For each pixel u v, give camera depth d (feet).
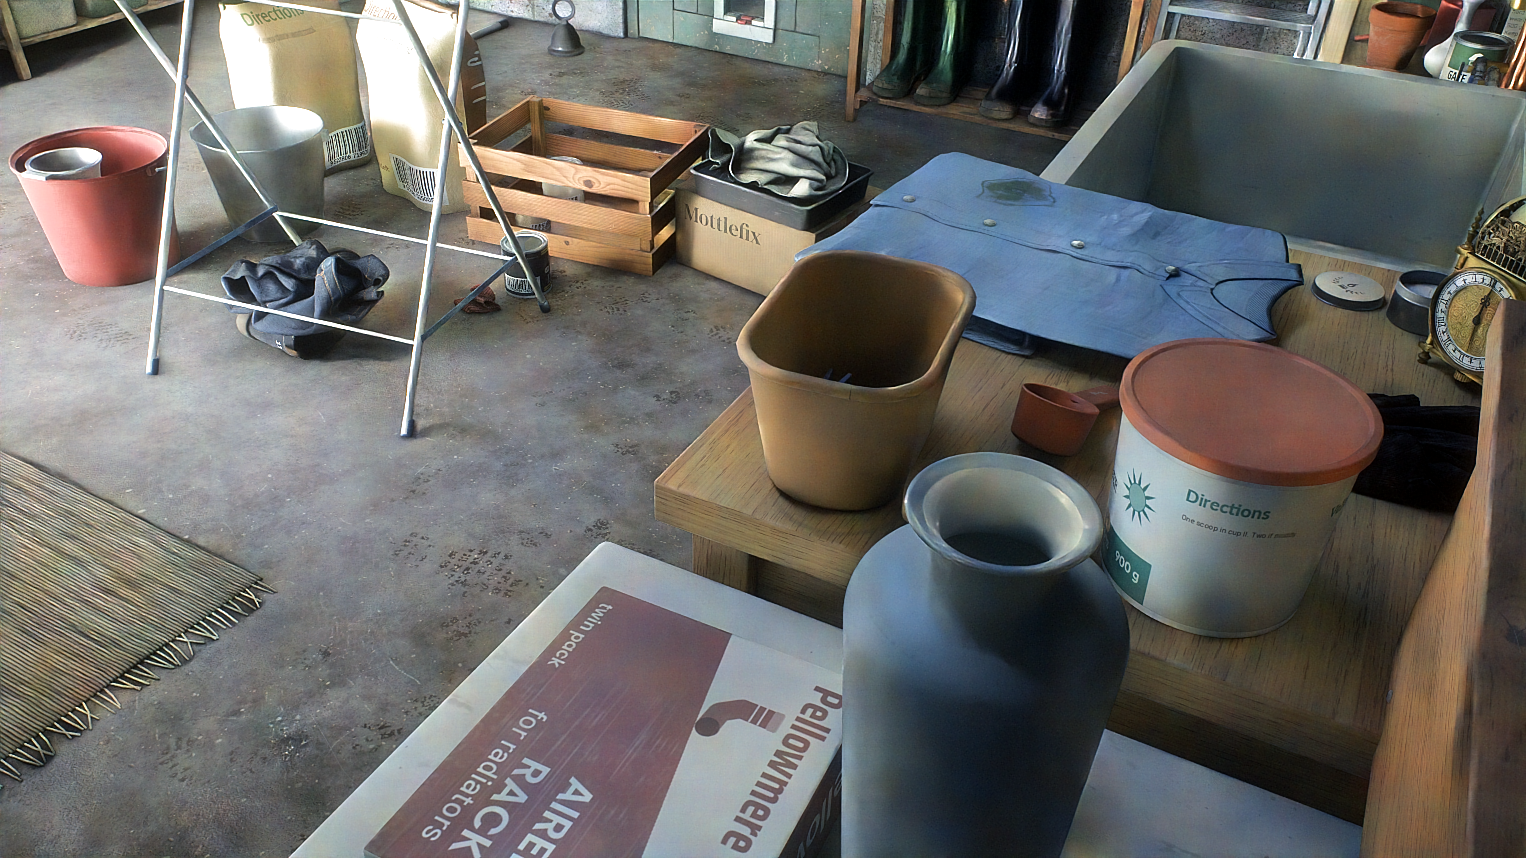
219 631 6.407
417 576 6.784
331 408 8.099
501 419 8.045
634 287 9.568
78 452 7.639
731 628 2.530
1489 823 1.137
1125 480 2.315
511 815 1.896
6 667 6.154
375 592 6.671
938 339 2.810
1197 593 2.280
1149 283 3.291
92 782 5.619
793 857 1.925
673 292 9.518
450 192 10.460
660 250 9.752
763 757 1.999
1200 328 3.102
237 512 7.200
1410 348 3.238
